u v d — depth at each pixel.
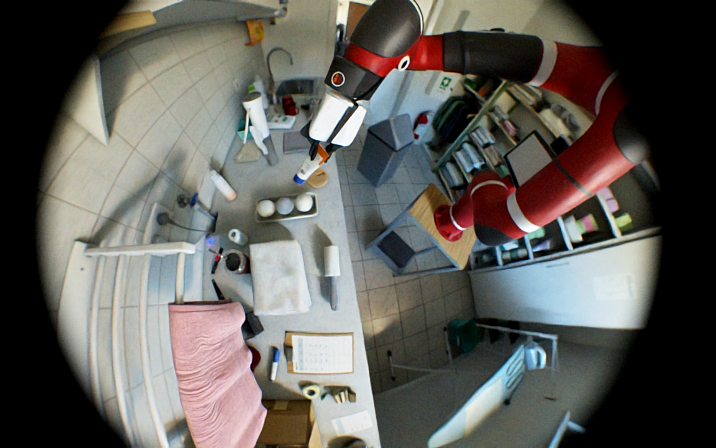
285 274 0.394
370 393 0.362
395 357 1.128
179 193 0.336
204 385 0.075
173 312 0.086
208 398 0.070
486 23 0.460
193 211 0.411
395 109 1.728
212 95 0.410
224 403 0.087
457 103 1.290
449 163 1.786
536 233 0.759
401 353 1.149
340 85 0.171
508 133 0.879
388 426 0.563
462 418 0.313
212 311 0.139
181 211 0.348
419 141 2.246
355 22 2.136
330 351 0.412
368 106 2.576
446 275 1.516
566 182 0.101
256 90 0.632
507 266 1.019
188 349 0.081
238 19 0.324
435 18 0.573
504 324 1.193
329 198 0.625
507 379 0.393
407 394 0.871
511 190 0.333
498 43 0.090
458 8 0.428
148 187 0.212
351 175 1.803
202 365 0.087
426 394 0.800
